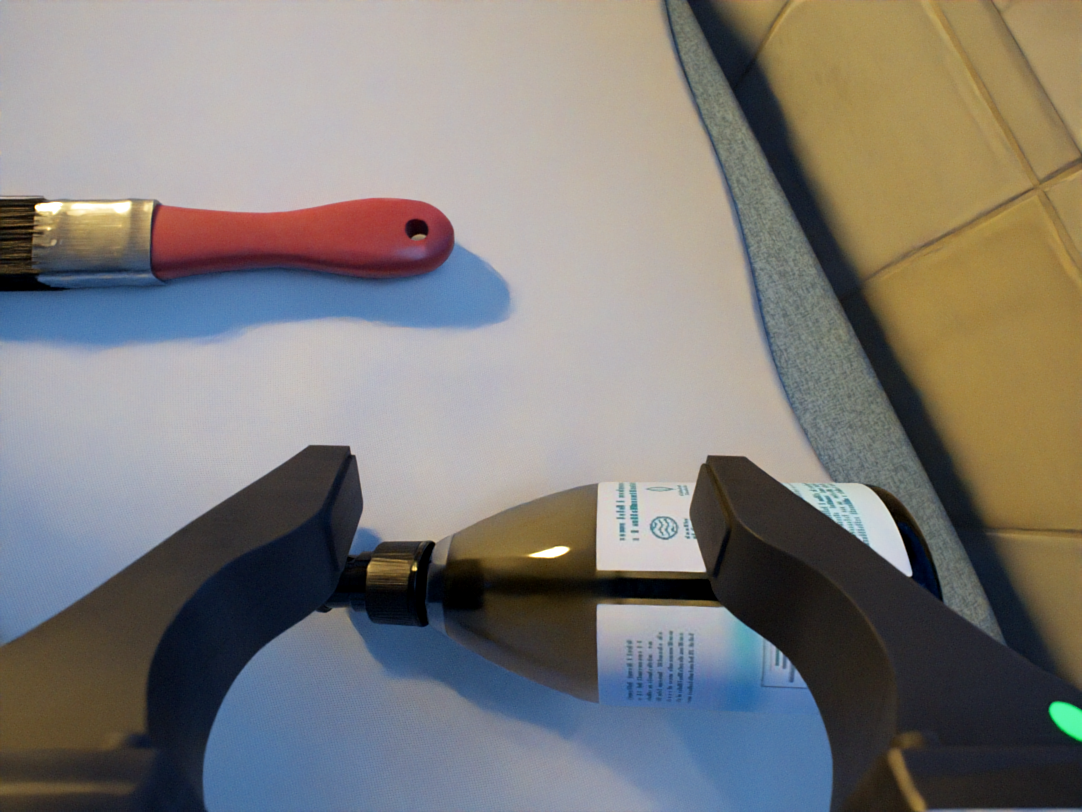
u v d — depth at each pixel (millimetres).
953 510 332
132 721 68
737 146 263
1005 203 244
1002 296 260
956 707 76
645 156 254
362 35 246
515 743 202
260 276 221
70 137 220
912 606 90
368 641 201
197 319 215
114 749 57
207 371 212
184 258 204
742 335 244
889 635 85
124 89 227
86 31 230
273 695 195
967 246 266
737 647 147
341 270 213
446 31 252
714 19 364
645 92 260
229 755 190
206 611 88
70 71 226
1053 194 226
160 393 208
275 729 193
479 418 222
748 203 258
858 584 94
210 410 209
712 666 149
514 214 240
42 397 202
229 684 97
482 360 226
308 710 195
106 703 70
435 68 248
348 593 185
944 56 244
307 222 211
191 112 229
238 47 237
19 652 75
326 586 110
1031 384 262
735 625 147
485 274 234
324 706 196
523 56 255
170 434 206
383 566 182
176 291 216
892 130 279
